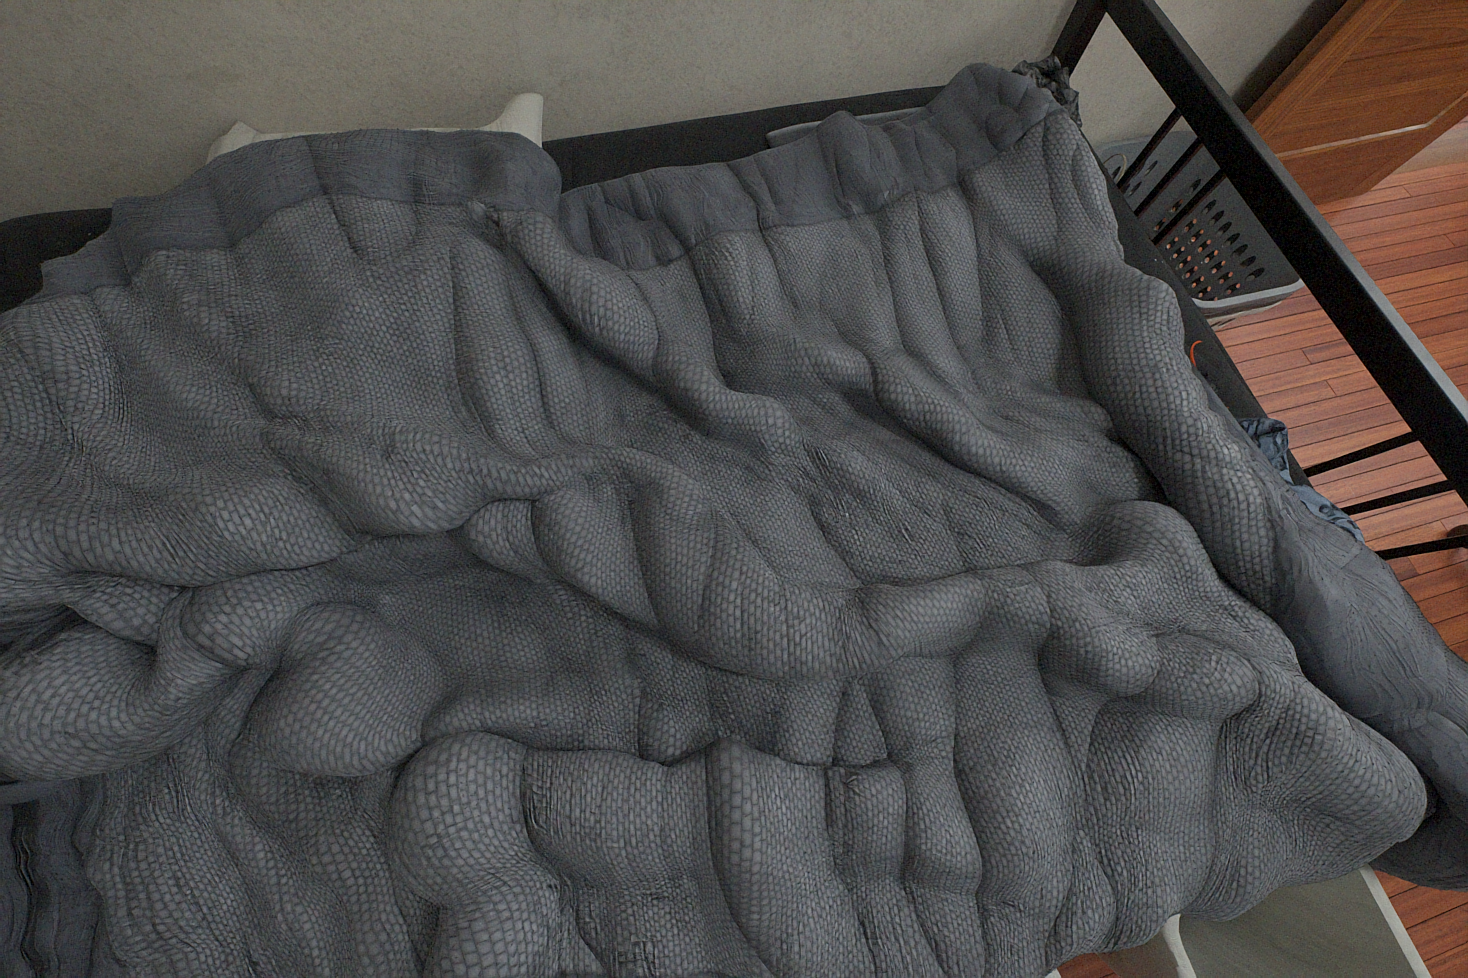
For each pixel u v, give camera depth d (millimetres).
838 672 489
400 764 499
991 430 625
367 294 544
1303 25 1093
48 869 475
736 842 455
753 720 563
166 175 808
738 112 951
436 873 427
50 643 443
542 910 461
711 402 607
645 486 574
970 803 506
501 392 560
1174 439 595
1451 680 547
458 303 573
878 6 849
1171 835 521
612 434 642
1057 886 498
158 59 684
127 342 553
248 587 485
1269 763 509
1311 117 1231
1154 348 614
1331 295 675
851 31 874
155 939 448
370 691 496
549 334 618
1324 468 738
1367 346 652
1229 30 1059
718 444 647
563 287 596
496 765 465
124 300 569
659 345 623
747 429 619
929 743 541
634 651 585
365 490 471
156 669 454
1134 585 551
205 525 450
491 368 557
